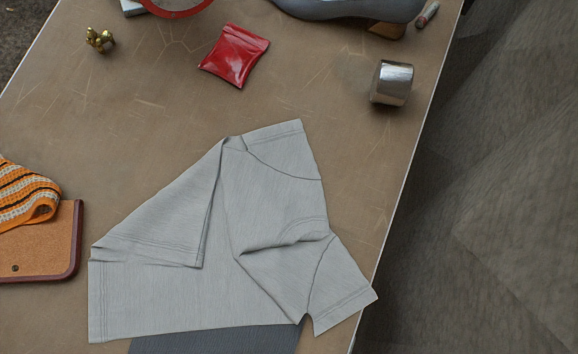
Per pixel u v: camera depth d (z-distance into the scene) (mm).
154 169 561
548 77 459
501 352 366
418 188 840
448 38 614
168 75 598
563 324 299
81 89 592
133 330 504
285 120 580
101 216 545
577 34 424
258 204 535
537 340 321
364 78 596
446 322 484
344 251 531
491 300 394
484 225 444
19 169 536
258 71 600
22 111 583
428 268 619
